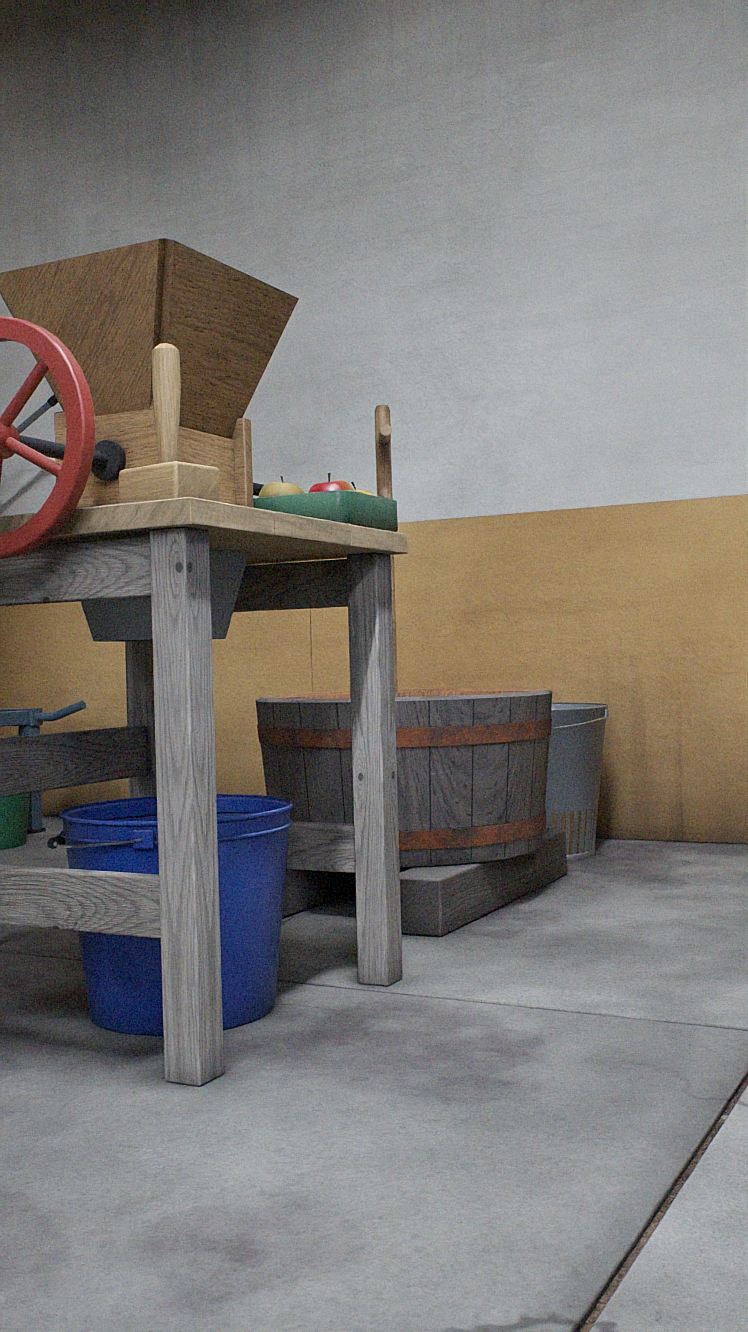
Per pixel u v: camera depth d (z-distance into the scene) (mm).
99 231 4000
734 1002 1727
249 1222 1090
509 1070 1470
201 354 1690
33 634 4144
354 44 3583
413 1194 1137
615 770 3272
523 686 3381
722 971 1895
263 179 3725
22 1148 1272
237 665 3789
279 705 2384
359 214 3584
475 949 2081
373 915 1867
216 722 3826
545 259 3338
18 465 4166
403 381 3530
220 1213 1109
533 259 3353
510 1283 971
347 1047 1574
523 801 2389
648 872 2761
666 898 2466
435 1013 1713
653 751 3226
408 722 2272
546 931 2201
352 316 3599
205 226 3819
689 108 3163
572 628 3318
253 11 3731
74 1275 1003
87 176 4018
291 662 3704
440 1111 1343
